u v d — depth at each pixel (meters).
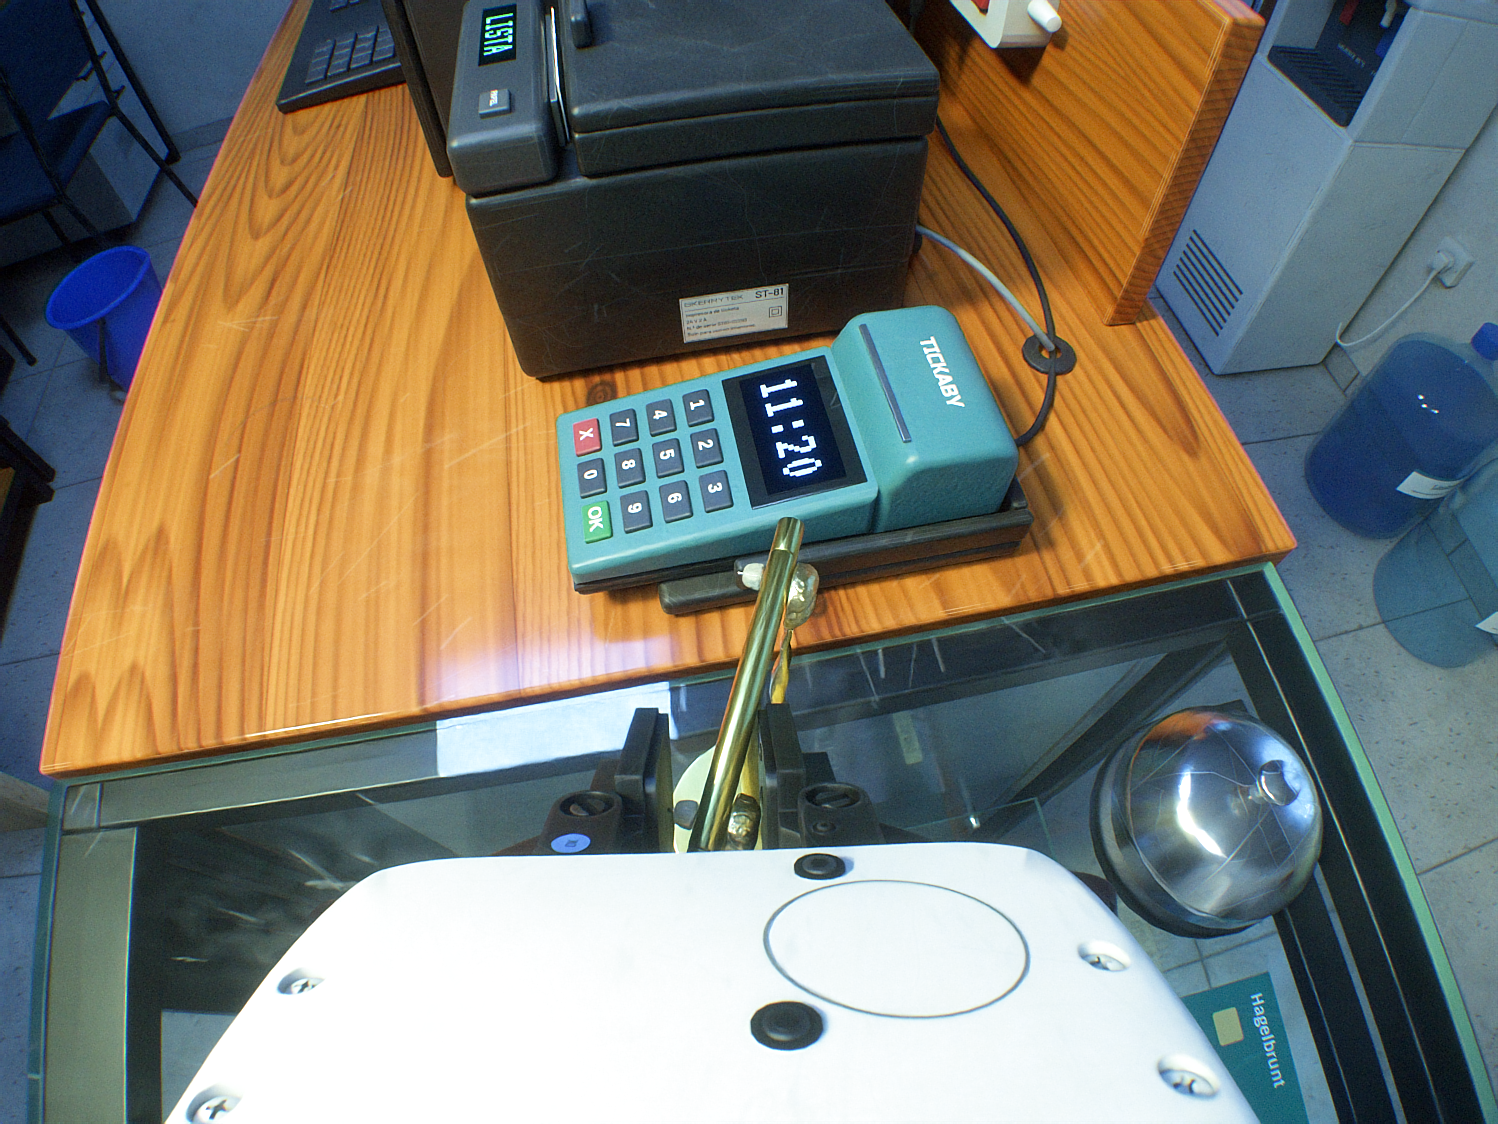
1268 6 1.515
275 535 0.348
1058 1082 0.057
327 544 0.345
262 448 0.373
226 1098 0.058
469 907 0.088
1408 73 0.983
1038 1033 0.063
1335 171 1.157
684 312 0.360
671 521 0.298
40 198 1.444
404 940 0.080
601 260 0.326
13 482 1.435
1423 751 1.222
